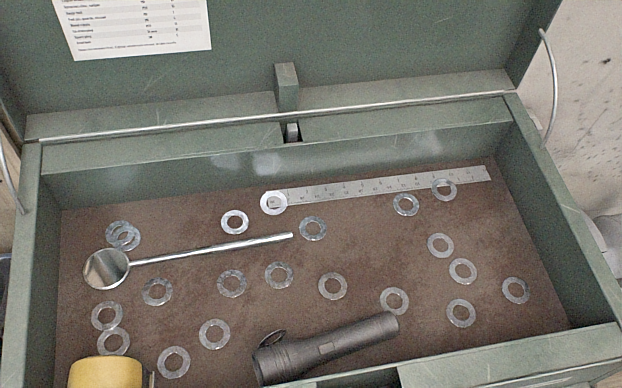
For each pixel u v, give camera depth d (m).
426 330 0.632
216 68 0.653
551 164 0.673
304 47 0.653
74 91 0.639
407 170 0.755
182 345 0.604
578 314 0.632
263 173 0.703
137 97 0.666
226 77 0.668
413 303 0.649
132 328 0.610
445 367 0.532
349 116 0.698
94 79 0.631
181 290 0.638
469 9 0.656
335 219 0.704
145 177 0.661
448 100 0.719
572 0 0.706
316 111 0.690
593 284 0.599
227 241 0.677
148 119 0.662
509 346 0.548
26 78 0.611
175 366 0.591
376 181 0.740
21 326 0.522
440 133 0.706
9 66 0.594
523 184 0.711
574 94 0.882
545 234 0.676
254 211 0.703
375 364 0.607
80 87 0.636
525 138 0.694
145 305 0.626
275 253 0.672
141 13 0.572
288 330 0.621
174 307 0.627
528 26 0.687
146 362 0.591
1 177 0.731
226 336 0.611
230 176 0.694
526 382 0.539
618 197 1.259
